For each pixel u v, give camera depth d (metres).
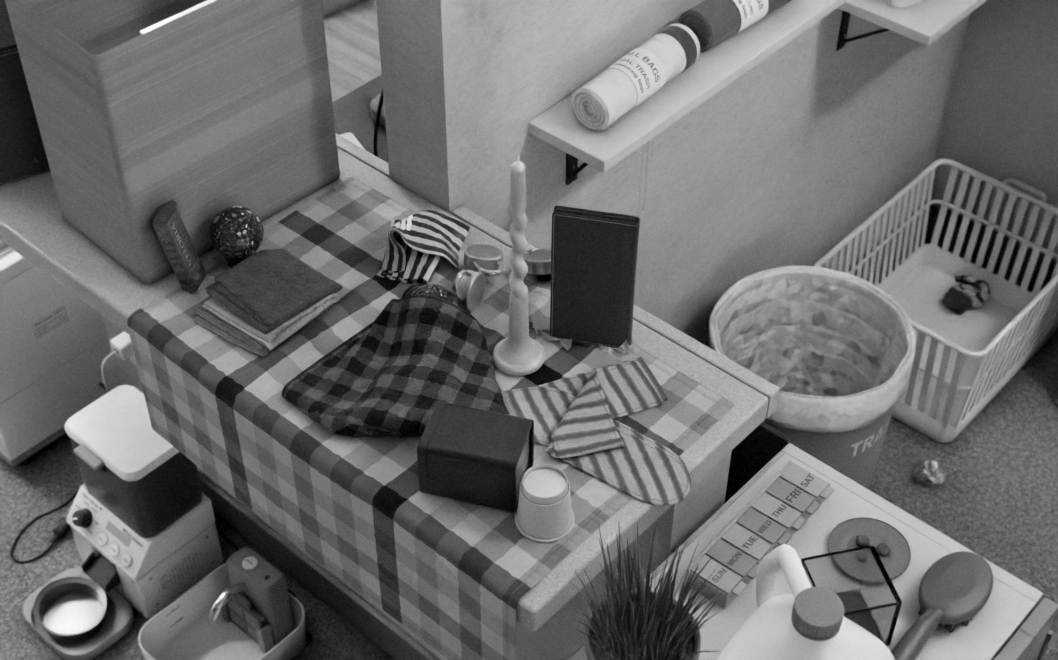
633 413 1.702
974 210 3.252
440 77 1.829
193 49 1.724
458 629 1.635
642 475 1.629
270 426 1.696
